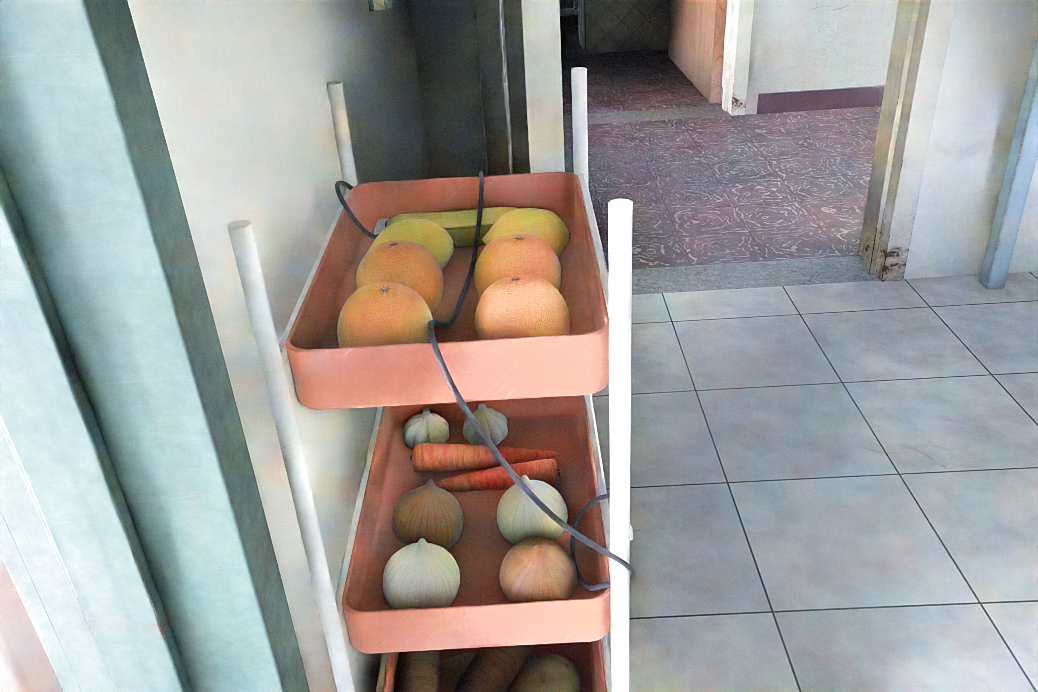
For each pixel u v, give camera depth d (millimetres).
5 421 551
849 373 1857
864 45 3388
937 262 2193
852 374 1854
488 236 862
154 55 542
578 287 832
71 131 474
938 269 2203
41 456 565
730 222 2585
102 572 615
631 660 1251
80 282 519
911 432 1672
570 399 1110
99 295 523
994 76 1969
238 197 681
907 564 1383
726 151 3135
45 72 459
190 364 549
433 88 1955
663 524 1488
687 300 2179
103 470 572
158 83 545
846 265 2298
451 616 792
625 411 665
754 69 3423
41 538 616
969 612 1297
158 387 556
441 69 1935
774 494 1539
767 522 1480
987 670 1210
